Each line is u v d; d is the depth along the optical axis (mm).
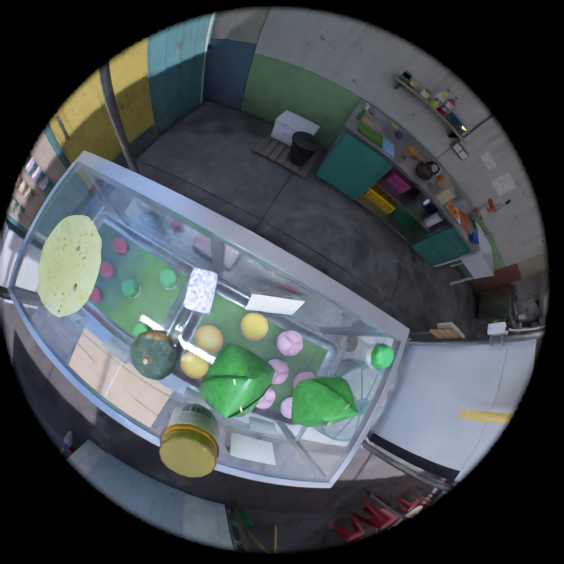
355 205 2141
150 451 1150
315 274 369
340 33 712
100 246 281
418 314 2102
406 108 1189
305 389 301
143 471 1050
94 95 578
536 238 923
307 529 1169
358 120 1351
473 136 917
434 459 412
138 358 230
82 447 769
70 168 275
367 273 1994
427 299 2195
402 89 1022
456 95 678
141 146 1570
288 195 1941
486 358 480
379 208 2081
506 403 261
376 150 1326
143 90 996
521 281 1596
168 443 163
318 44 927
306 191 2006
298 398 299
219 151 1866
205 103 1985
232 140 1934
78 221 268
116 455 1012
